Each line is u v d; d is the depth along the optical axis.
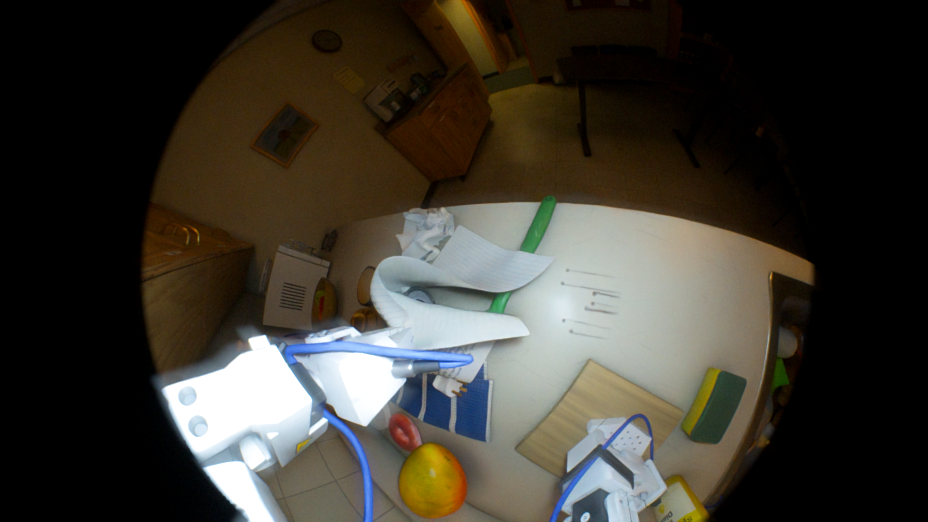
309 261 0.573
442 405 0.240
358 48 0.538
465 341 0.136
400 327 0.148
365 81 0.788
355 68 0.647
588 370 0.162
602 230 0.205
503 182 1.474
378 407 0.057
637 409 0.114
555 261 0.228
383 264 0.139
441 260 0.324
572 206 0.235
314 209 0.871
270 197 0.565
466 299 0.278
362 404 0.052
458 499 0.117
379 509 0.094
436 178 1.761
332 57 0.436
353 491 0.107
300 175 0.708
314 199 0.852
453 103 1.192
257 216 0.515
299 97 0.444
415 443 0.223
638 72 0.341
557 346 0.197
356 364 0.056
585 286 0.201
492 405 0.209
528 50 1.249
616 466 0.055
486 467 0.174
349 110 0.818
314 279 0.603
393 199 1.476
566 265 0.220
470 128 1.501
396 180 1.450
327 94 0.603
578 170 1.156
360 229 0.586
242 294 0.444
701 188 0.578
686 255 0.133
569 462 0.096
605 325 0.175
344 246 0.641
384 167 1.298
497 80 2.447
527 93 1.802
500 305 0.209
